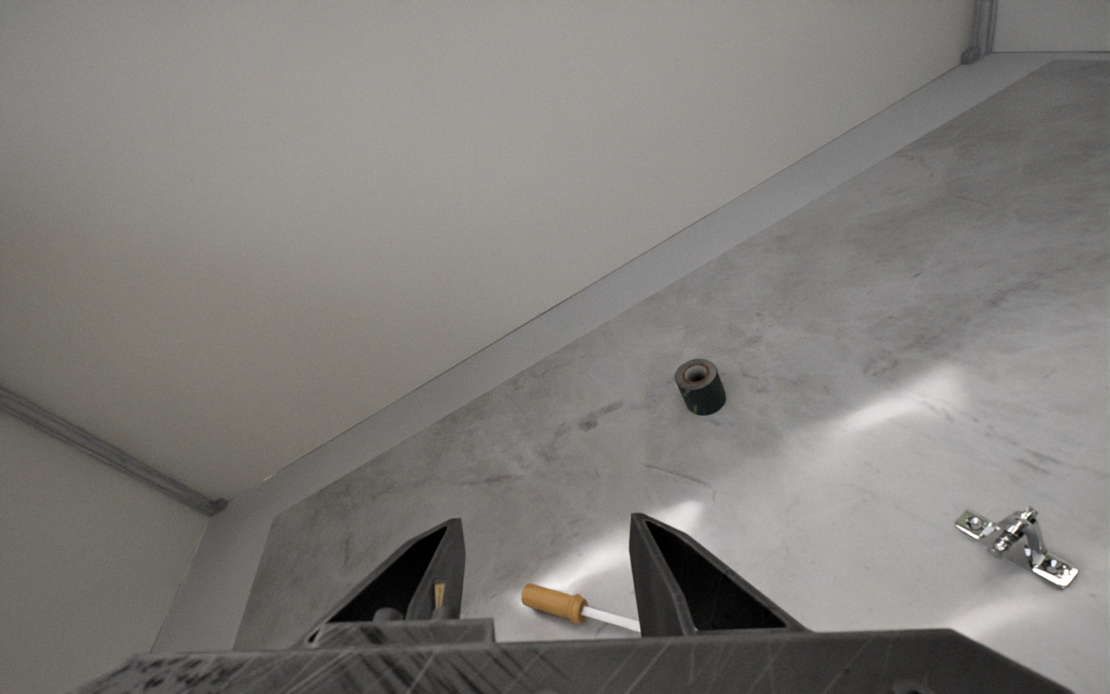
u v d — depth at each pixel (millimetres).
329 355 816
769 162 813
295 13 556
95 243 637
